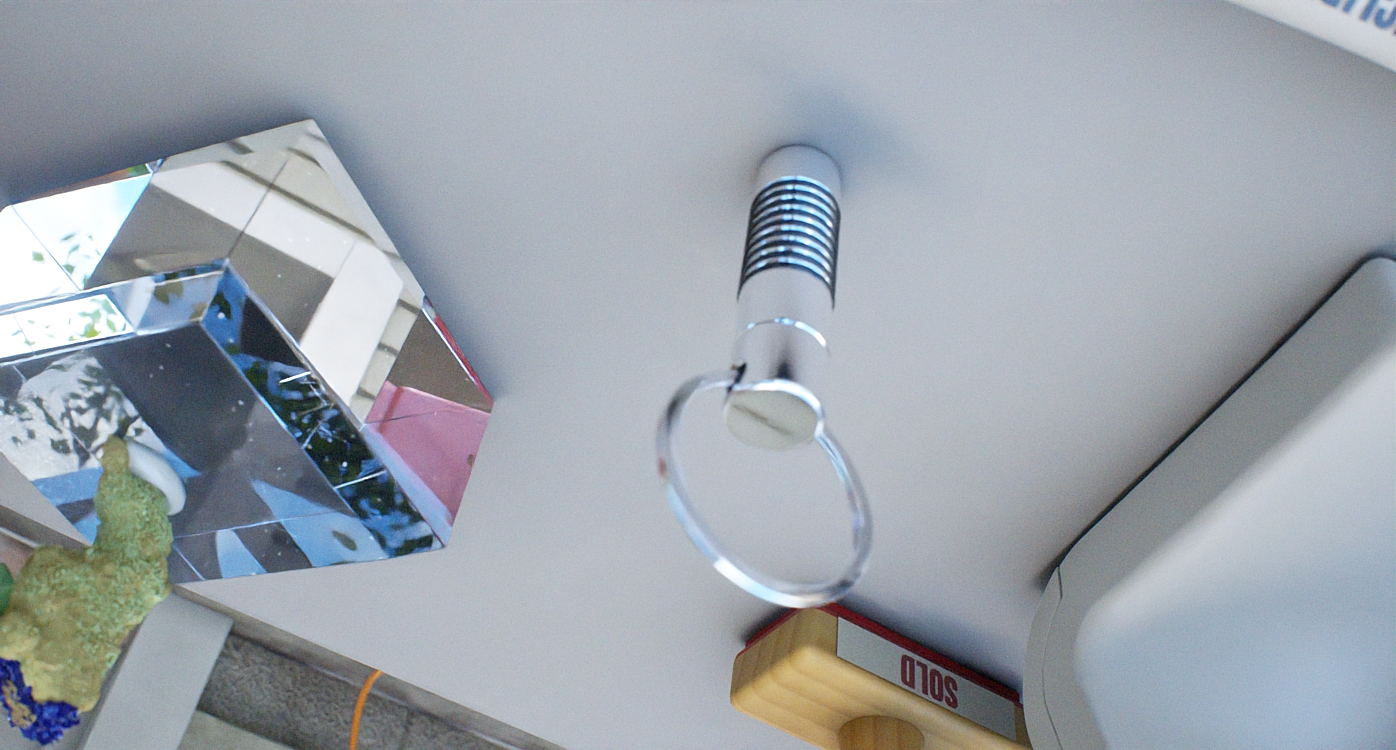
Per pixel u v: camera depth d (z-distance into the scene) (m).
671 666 0.281
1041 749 0.216
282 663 1.792
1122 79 0.164
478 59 0.175
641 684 0.288
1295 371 0.184
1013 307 0.194
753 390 0.145
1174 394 0.202
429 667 0.296
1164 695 0.207
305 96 0.184
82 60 0.184
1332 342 0.178
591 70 0.174
